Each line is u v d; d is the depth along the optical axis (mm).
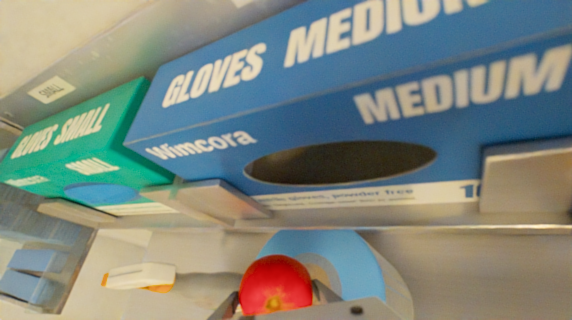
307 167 245
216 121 134
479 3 90
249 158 163
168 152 172
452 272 416
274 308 227
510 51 80
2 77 262
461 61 85
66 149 216
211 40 176
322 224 215
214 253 656
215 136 146
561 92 90
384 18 108
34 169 240
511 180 128
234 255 625
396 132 121
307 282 234
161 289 382
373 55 102
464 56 84
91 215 341
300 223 225
